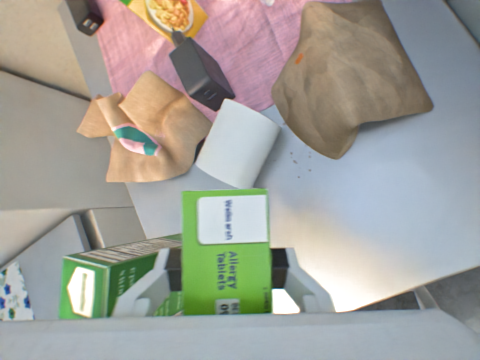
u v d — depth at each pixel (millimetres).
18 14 507
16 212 460
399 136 280
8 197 456
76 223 541
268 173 334
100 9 457
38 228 555
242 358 94
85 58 470
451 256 260
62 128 622
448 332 106
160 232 398
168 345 96
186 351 95
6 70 590
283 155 327
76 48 480
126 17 433
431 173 268
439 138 266
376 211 286
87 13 427
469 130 257
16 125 532
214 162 282
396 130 281
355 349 99
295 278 137
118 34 439
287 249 152
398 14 283
